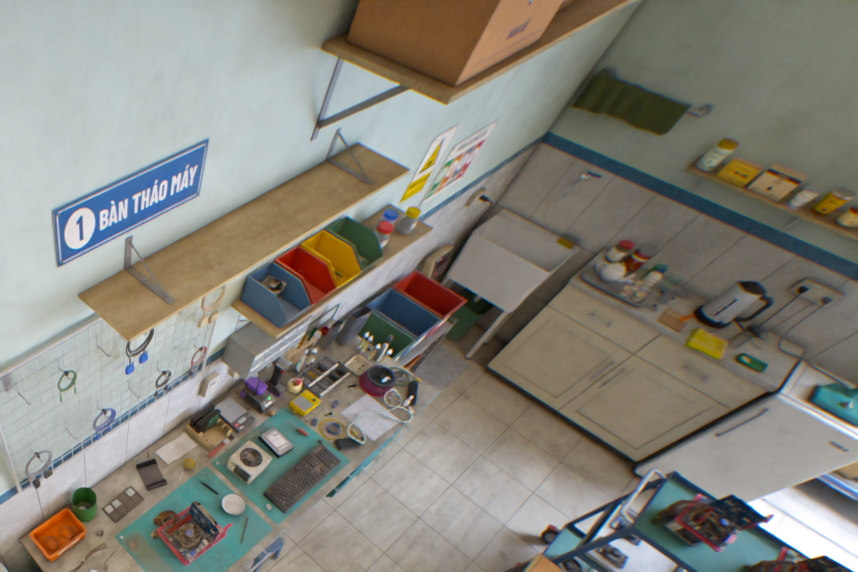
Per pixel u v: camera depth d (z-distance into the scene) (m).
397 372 2.634
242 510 2.188
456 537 3.107
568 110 2.968
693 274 2.944
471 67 1.107
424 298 3.201
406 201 2.355
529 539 3.108
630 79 2.721
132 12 0.875
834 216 2.414
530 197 3.329
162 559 2.099
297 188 1.547
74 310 1.333
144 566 2.083
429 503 3.223
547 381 3.471
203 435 2.412
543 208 3.308
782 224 2.597
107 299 1.287
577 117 2.956
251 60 1.128
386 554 3.045
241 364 2.135
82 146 0.997
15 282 1.130
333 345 2.728
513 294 3.350
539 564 2.573
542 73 2.350
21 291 1.161
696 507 2.244
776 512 3.229
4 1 0.738
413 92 1.695
